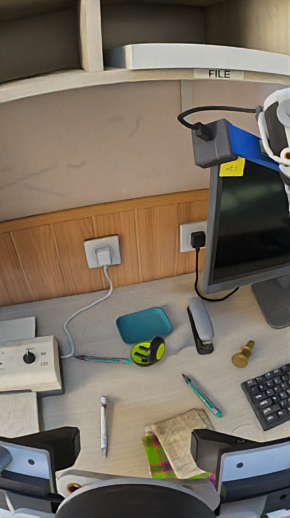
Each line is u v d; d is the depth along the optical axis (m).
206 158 0.252
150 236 0.781
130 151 0.652
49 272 0.769
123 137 0.630
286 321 0.696
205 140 0.248
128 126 0.618
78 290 0.825
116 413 0.544
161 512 0.055
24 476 0.089
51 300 0.807
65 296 0.827
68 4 0.389
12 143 0.573
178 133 0.652
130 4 0.454
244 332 0.695
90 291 0.837
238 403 0.546
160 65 0.260
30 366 0.545
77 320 0.749
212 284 0.650
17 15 0.386
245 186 0.531
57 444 0.136
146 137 0.642
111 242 0.749
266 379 0.566
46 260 0.747
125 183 0.693
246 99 0.635
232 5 0.388
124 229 0.751
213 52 0.263
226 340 0.681
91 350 0.674
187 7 0.477
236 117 0.657
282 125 0.214
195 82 0.590
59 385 0.548
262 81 0.301
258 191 0.543
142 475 0.434
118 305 0.788
